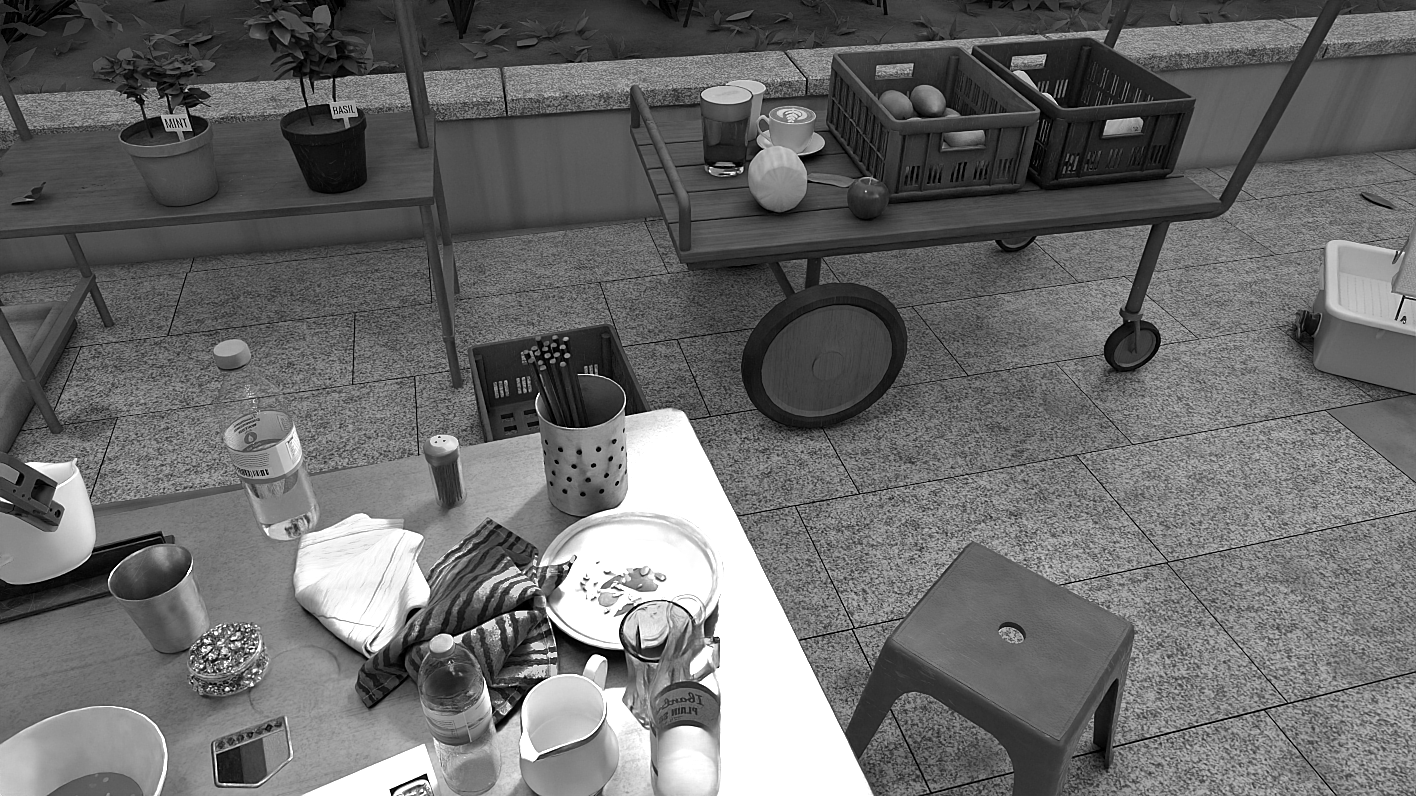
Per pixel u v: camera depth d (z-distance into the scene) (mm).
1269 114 1857
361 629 921
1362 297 2263
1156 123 1920
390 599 957
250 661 881
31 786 780
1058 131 1878
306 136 1737
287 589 983
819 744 849
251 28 1666
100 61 1714
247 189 1839
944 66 2166
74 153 1958
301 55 1732
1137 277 2037
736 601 976
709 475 1125
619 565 1002
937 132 1826
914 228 1828
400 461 1140
